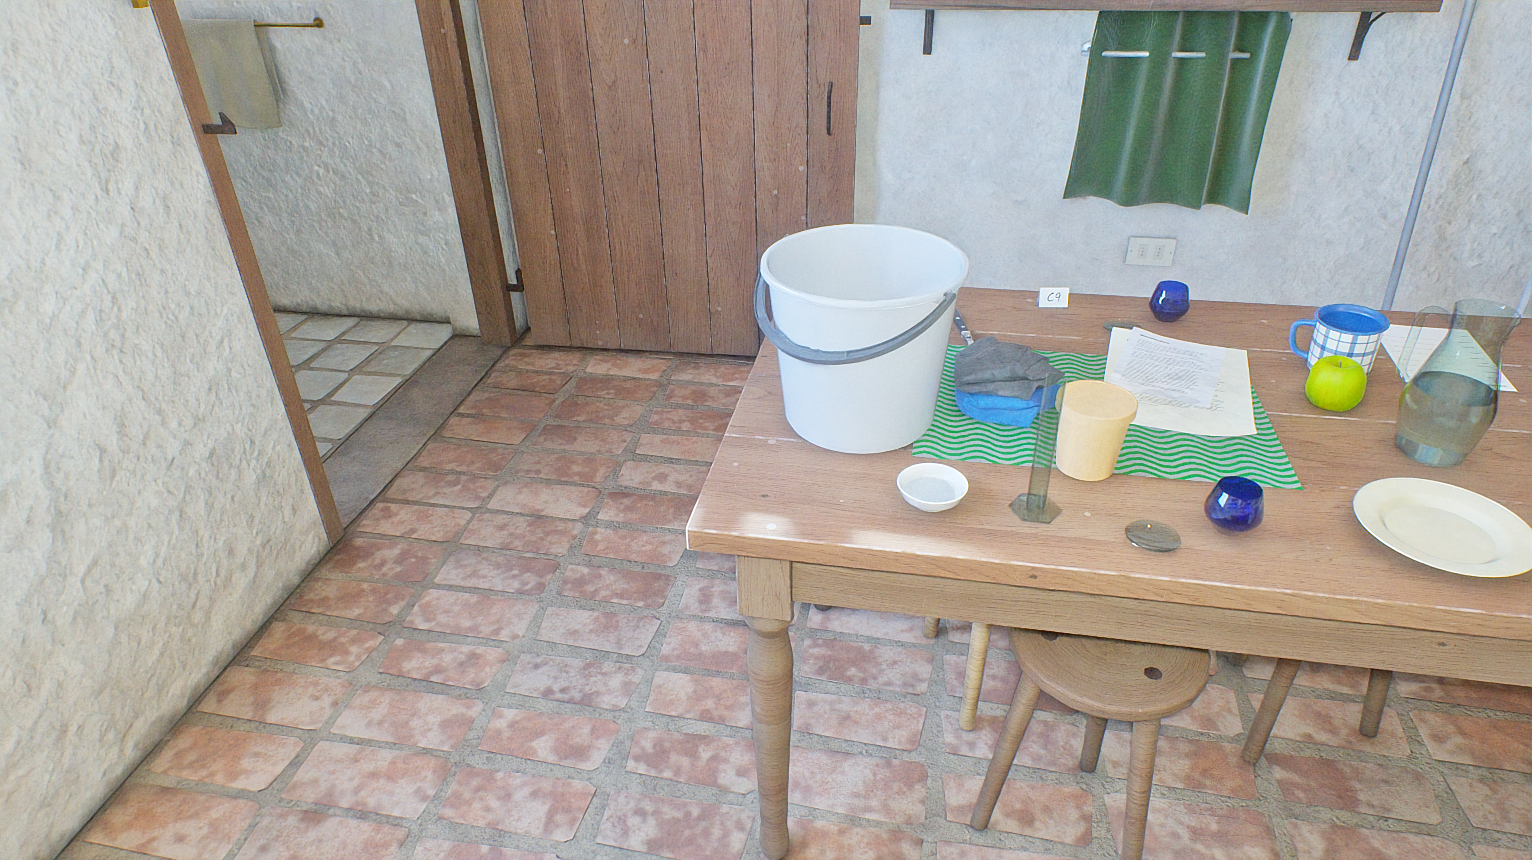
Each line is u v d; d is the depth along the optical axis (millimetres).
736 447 1351
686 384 3063
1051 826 1682
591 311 3186
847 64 2643
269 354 2107
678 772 1798
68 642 1666
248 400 2057
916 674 1991
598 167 2915
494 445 2783
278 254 3480
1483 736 1824
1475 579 1083
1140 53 2526
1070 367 1523
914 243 1378
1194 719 1875
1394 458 1289
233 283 1985
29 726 1605
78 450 1654
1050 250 2922
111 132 1667
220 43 3024
